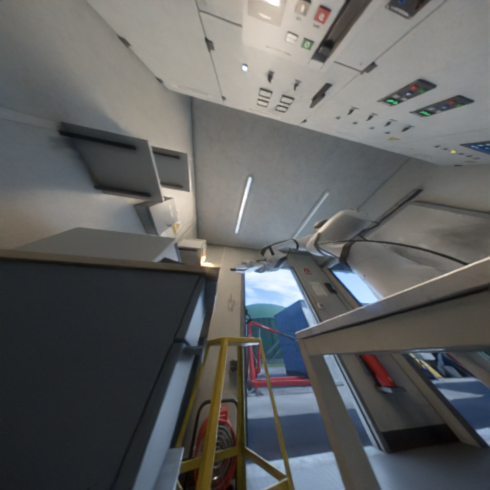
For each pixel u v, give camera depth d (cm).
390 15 30.5
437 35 32.3
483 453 80.9
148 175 52.8
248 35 36.2
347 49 39.5
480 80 40.7
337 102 64.2
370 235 175.9
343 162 157.1
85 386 14.1
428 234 124.7
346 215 38.7
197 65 58.5
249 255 253.6
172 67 63.1
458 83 43.0
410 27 31.8
